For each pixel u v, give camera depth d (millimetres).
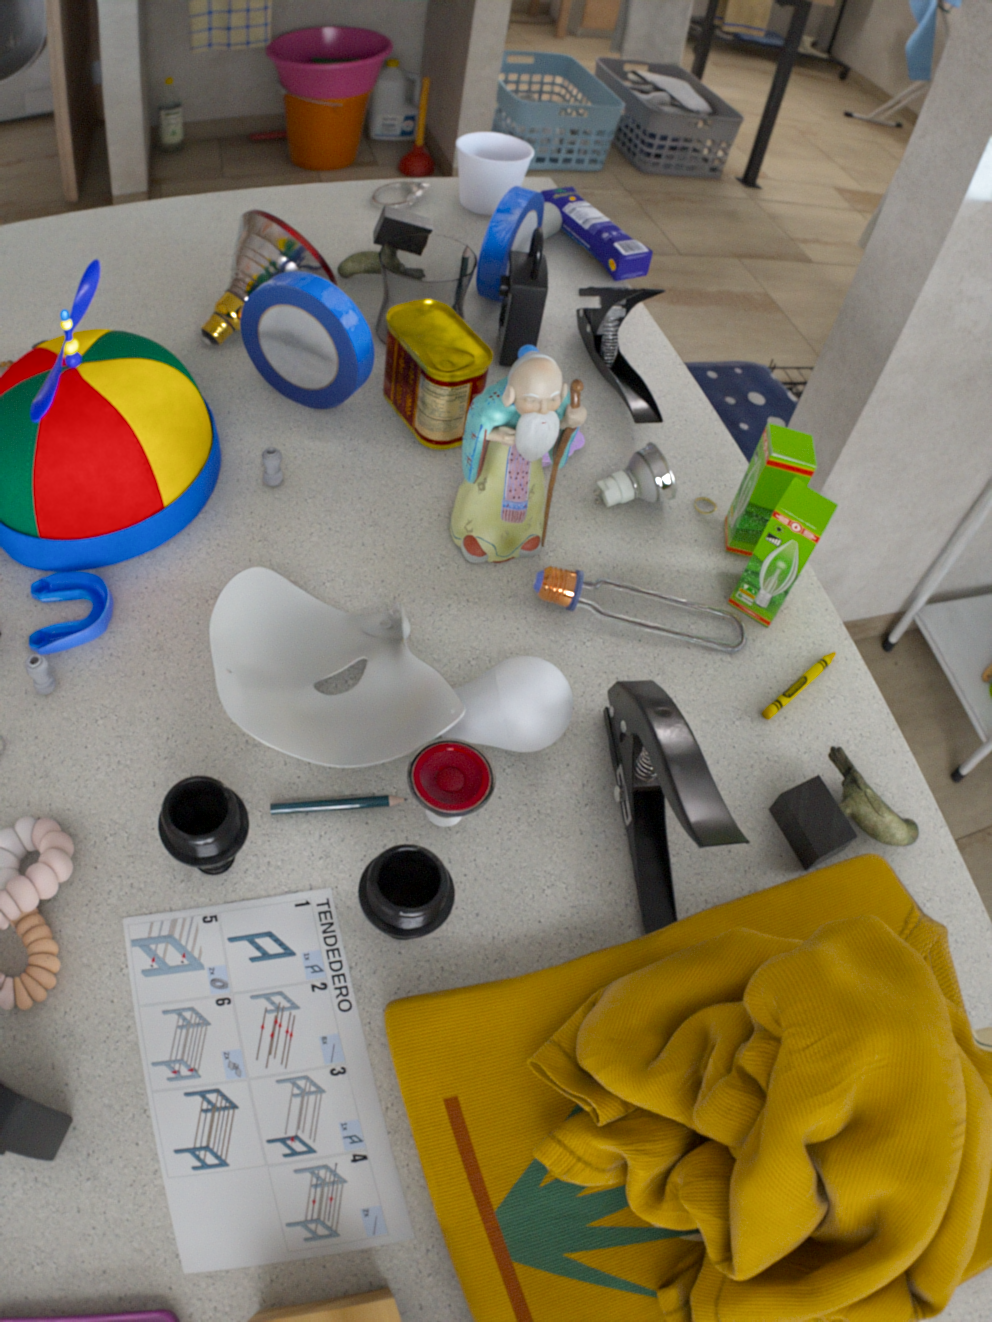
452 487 722
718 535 730
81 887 500
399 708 574
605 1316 366
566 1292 372
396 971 500
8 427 576
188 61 2386
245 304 702
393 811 558
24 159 2516
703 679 644
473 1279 369
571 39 3728
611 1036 412
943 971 499
